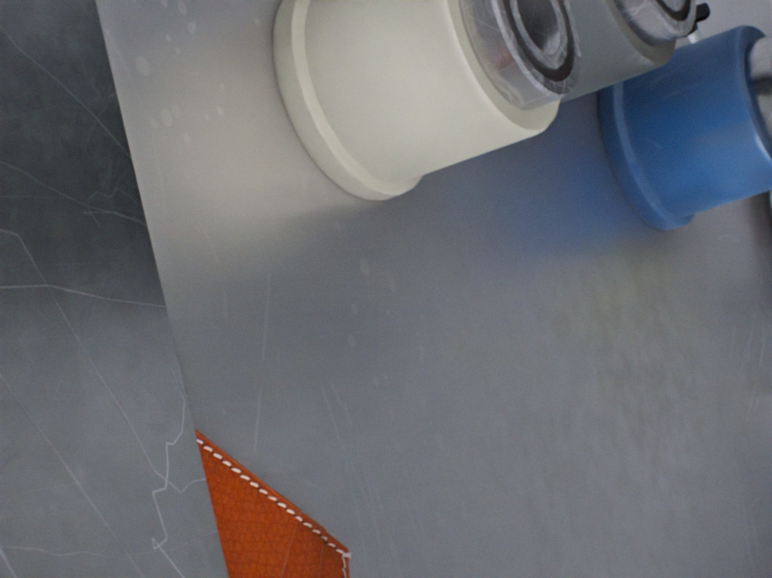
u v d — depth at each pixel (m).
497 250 0.632
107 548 0.321
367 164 0.552
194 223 0.494
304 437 0.509
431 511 0.553
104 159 0.349
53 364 0.322
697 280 0.773
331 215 0.551
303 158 0.547
